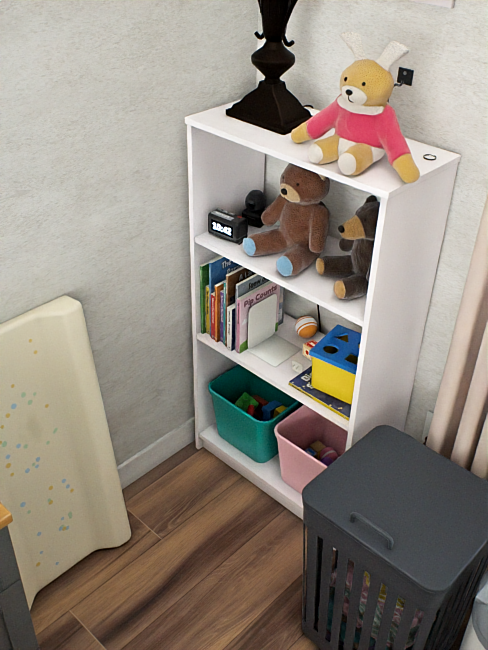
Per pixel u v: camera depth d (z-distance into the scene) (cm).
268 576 206.0
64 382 181.7
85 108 162.5
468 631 147.7
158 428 233.9
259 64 168.9
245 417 220.6
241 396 241.8
